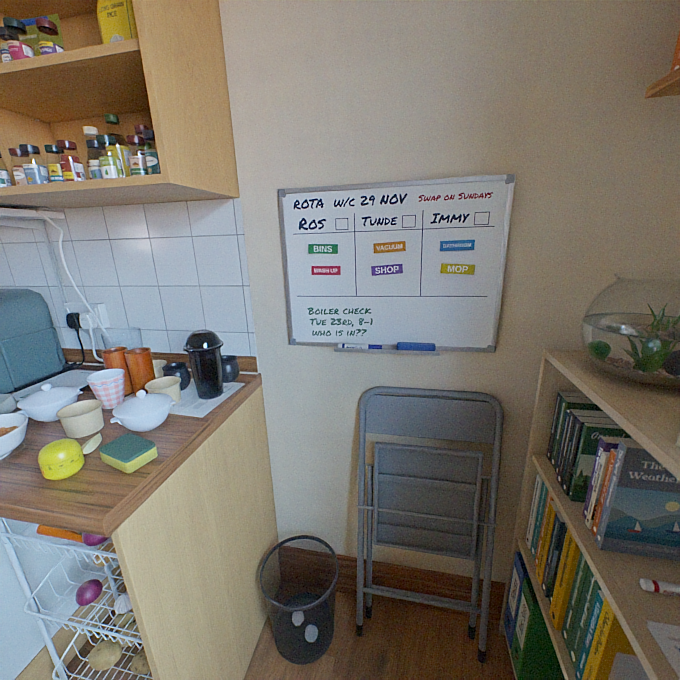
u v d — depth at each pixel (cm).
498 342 93.1
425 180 83.9
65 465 63.3
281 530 131.4
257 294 103.9
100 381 86.4
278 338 106.9
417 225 87.6
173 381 96.2
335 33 79.8
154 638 66.9
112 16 70.0
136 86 78.2
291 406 113.4
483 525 102.8
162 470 67.5
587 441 72.5
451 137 81.2
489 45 74.6
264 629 120.2
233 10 82.8
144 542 63.4
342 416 110.5
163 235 103.9
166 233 103.5
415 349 94.2
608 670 62.4
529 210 82.3
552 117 76.0
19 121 92.3
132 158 75.9
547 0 70.4
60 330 123.8
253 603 111.8
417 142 83.0
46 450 62.8
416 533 106.5
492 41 74.3
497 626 118.8
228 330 109.0
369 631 118.5
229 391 98.8
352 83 82.1
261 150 91.1
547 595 86.2
